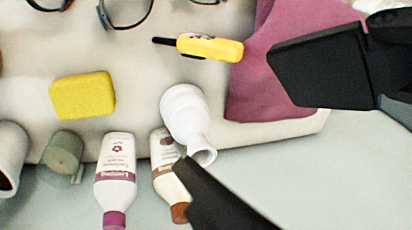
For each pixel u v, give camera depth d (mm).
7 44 187
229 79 338
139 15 246
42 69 234
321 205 341
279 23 231
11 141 224
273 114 419
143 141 377
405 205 308
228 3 272
